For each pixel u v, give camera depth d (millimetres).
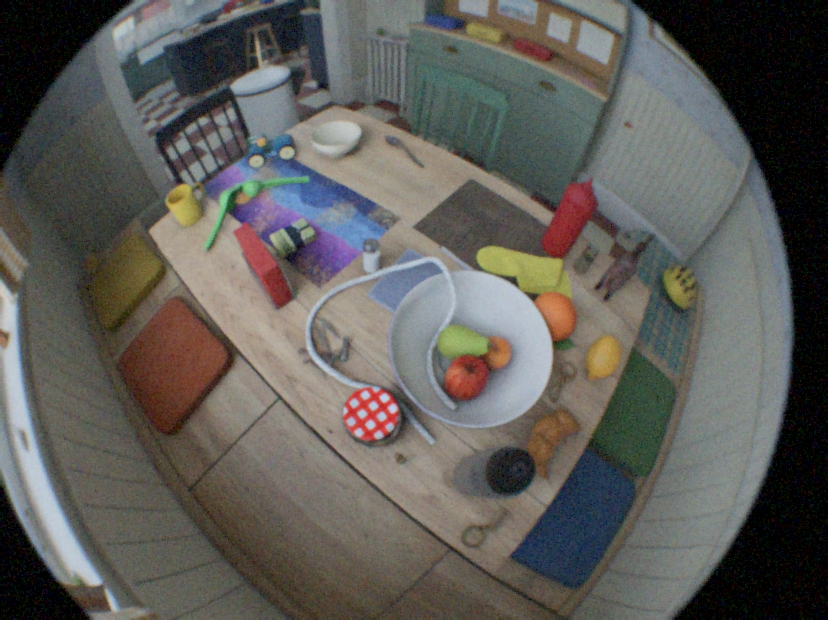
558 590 639
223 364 911
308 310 697
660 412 802
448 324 634
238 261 756
